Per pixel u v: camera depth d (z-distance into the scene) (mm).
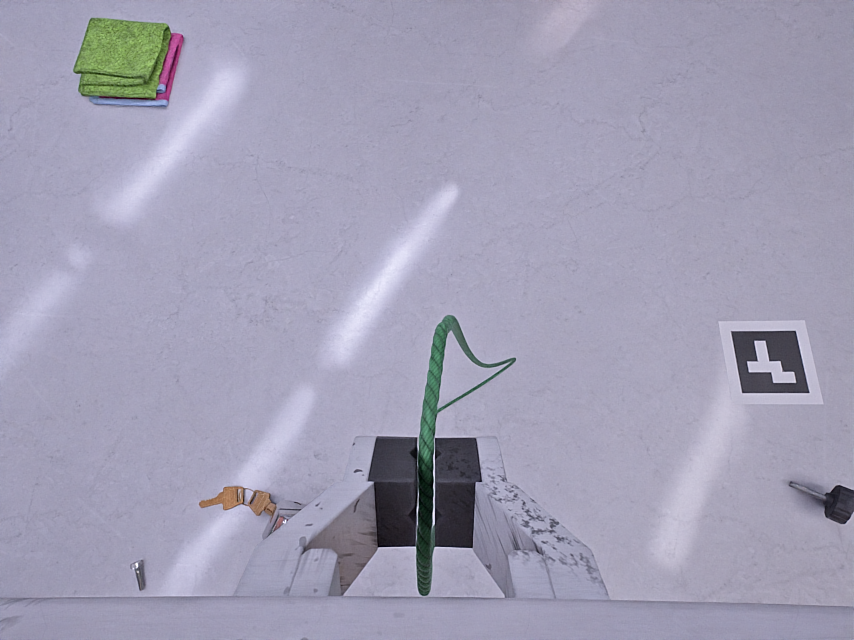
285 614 56
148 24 672
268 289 589
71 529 524
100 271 605
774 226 584
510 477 520
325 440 538
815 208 588
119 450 545
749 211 591
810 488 505
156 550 515
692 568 490
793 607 58
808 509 500
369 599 59
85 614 57
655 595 485
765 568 488
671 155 616
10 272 609
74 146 655
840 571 485
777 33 657
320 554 73
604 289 572
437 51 674
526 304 571
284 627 55
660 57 656
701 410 530
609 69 654
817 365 538
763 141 615
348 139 642
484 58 668
